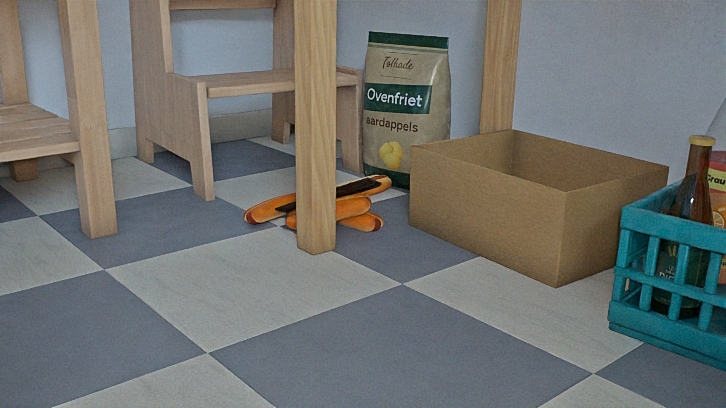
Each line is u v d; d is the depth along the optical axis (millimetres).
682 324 808
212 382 753
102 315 895
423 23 1545
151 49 1452
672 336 817
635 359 810
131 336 845
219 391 738
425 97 1365
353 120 1521
